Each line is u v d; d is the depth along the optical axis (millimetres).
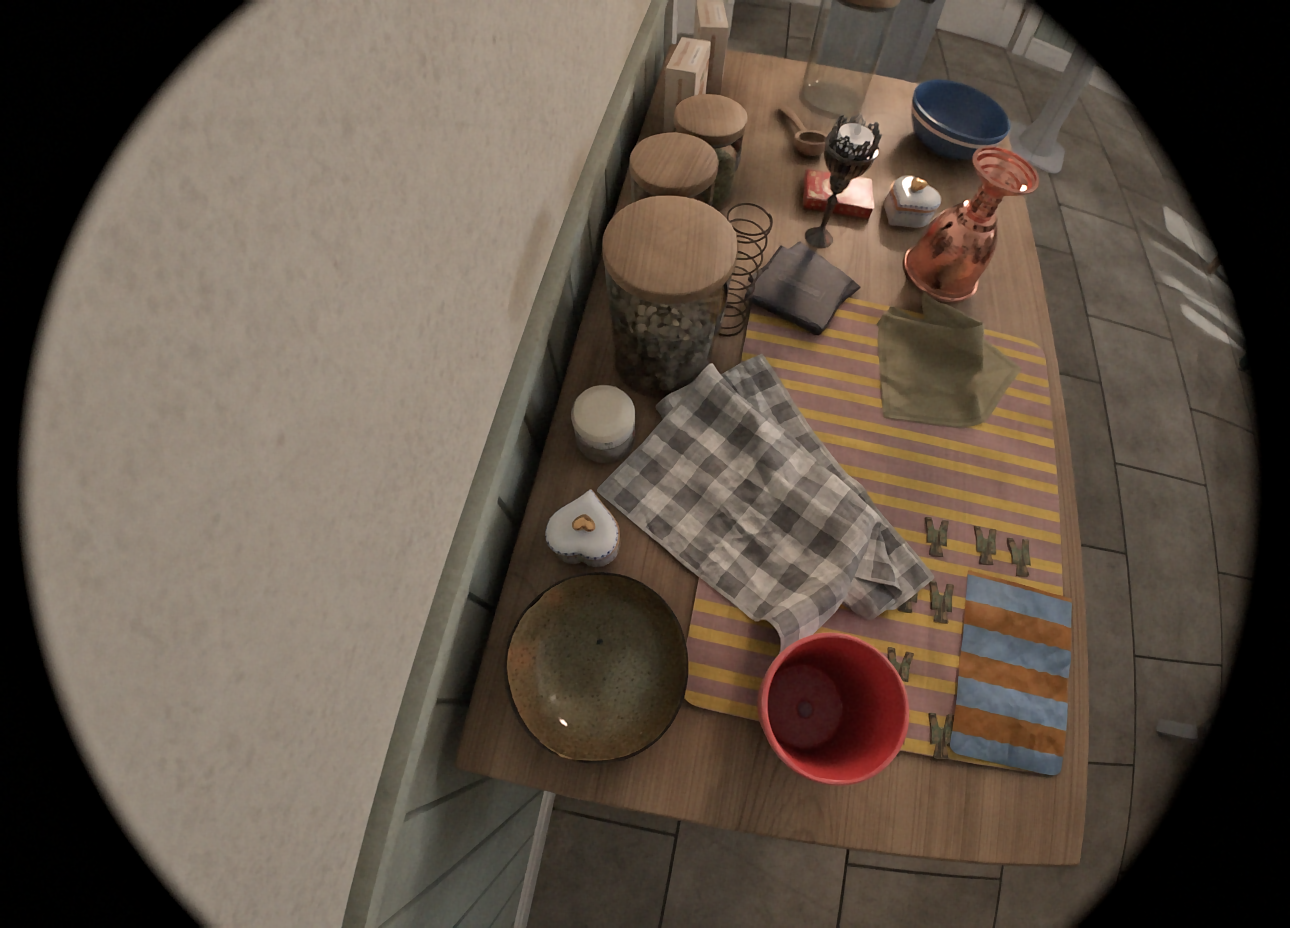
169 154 137
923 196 651
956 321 583
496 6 311
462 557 421
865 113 778
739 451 547
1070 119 2261
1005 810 428
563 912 1134
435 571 404
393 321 287
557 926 1122
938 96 741
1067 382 1664
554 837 1196
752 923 1123
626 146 754
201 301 165
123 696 154
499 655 482
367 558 305
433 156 289
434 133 284
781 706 455
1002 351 605
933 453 554
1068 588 502
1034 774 439
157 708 169
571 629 475
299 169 195
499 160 374
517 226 436
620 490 541
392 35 225
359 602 304
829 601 460
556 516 491
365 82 217
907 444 558
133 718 158
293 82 177
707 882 1159
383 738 358
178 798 180
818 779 356
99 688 143
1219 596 1385
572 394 584
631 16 649
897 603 493
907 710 372
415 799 412
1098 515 1488
